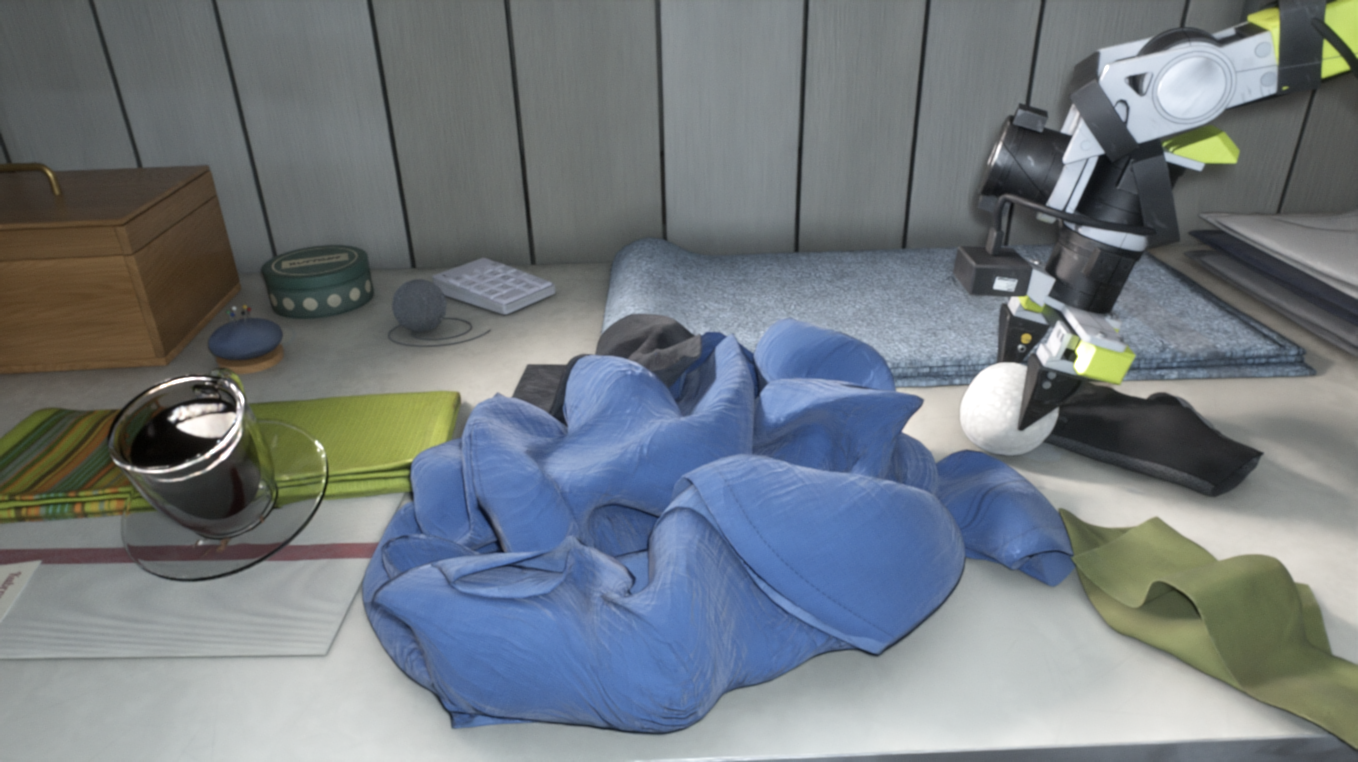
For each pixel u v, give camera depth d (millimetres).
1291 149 1094
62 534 638
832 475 517
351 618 557
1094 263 606
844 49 1024
